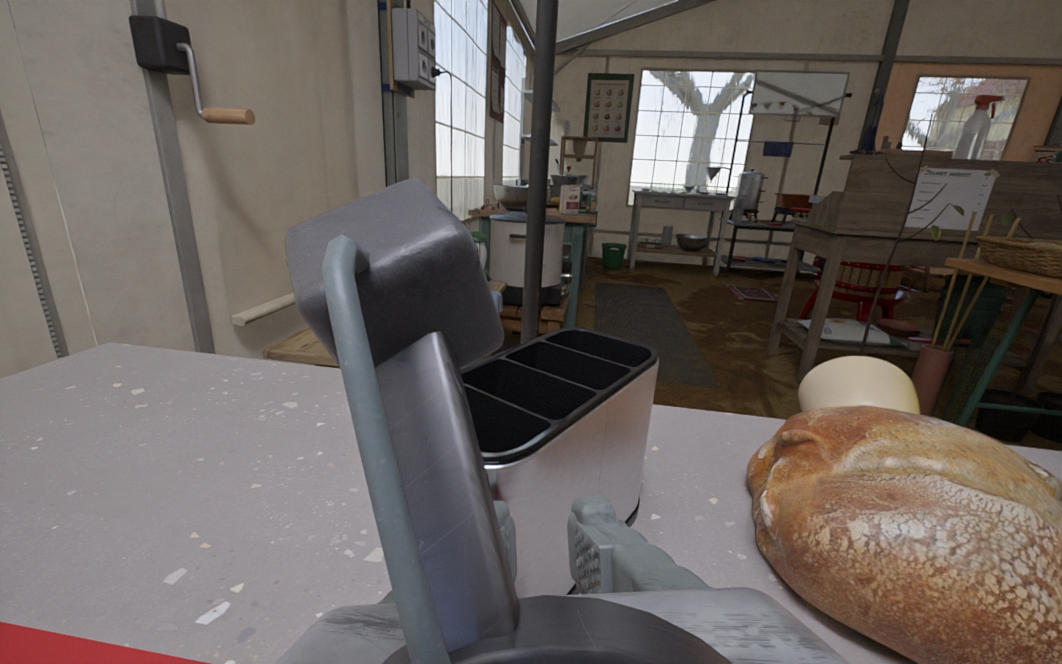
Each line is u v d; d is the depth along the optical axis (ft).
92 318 2.521
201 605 0.843
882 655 0.817
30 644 0.761
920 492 0.819
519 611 0.180
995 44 15.039
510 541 0.576
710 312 11.757
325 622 0.254
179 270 3.029
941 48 15.277
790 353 9.163
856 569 0.794
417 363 0.206
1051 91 15.202
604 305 11.892
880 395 1.270
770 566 0.996
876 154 6.616
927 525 0.779
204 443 1.318
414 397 0.200
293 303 3.962
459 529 0.179
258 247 3.648
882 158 6.469
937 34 15.182
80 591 0.858
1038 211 6.392
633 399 0.914
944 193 6.486
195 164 3.076
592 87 17.066
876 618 0.779
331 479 1.196
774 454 1.089
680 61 16.466
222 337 3.442
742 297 13.261
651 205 15.676
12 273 2.142
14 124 2.113
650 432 1.498
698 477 1.283
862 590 0.788
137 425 1.388
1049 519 0.799
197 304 3.137
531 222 1.396
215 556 0.948
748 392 7.347
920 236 6.695
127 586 0.872
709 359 8.632
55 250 2.320
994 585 0.721
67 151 2.330
